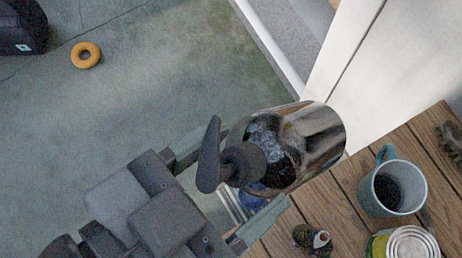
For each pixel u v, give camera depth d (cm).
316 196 72.2
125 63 159.3
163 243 24.2
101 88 156.7
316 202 72.0
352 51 95.3
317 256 69.1
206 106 154.7
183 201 25.4
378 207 63.1
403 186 69.8
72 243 26.1
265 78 157.5
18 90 156.6
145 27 163.2
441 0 64.9
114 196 26.7
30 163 149.4
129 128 152.6
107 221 26.0
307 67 158.6
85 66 156.3
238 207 144.9
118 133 152.2
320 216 71.4
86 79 157.7
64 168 148.9
